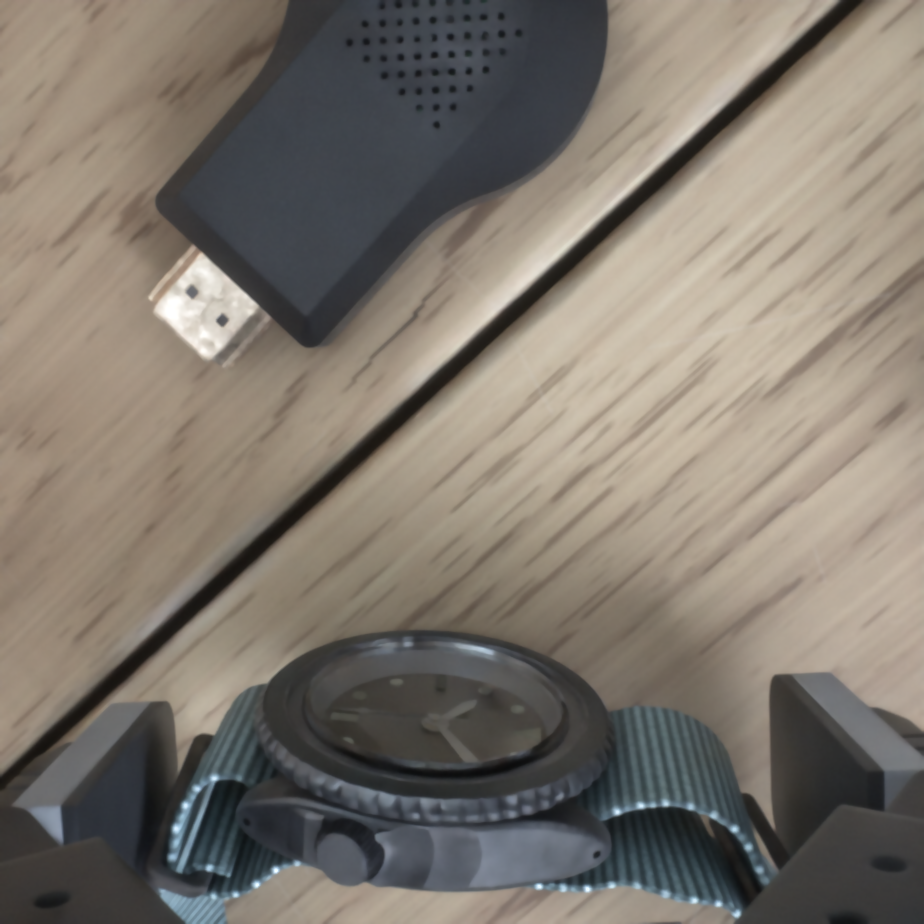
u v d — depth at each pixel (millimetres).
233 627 163
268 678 164
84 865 86
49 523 164
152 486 162
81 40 156
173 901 150
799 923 73
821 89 149
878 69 148
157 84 156
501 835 122
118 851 126
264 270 145
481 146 142
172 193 146
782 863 136
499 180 144
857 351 152
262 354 159
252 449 160
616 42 150
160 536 163
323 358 158
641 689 160
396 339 157
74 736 168
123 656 166
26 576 165
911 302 151
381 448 160
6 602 166
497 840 122
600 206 153
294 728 131
